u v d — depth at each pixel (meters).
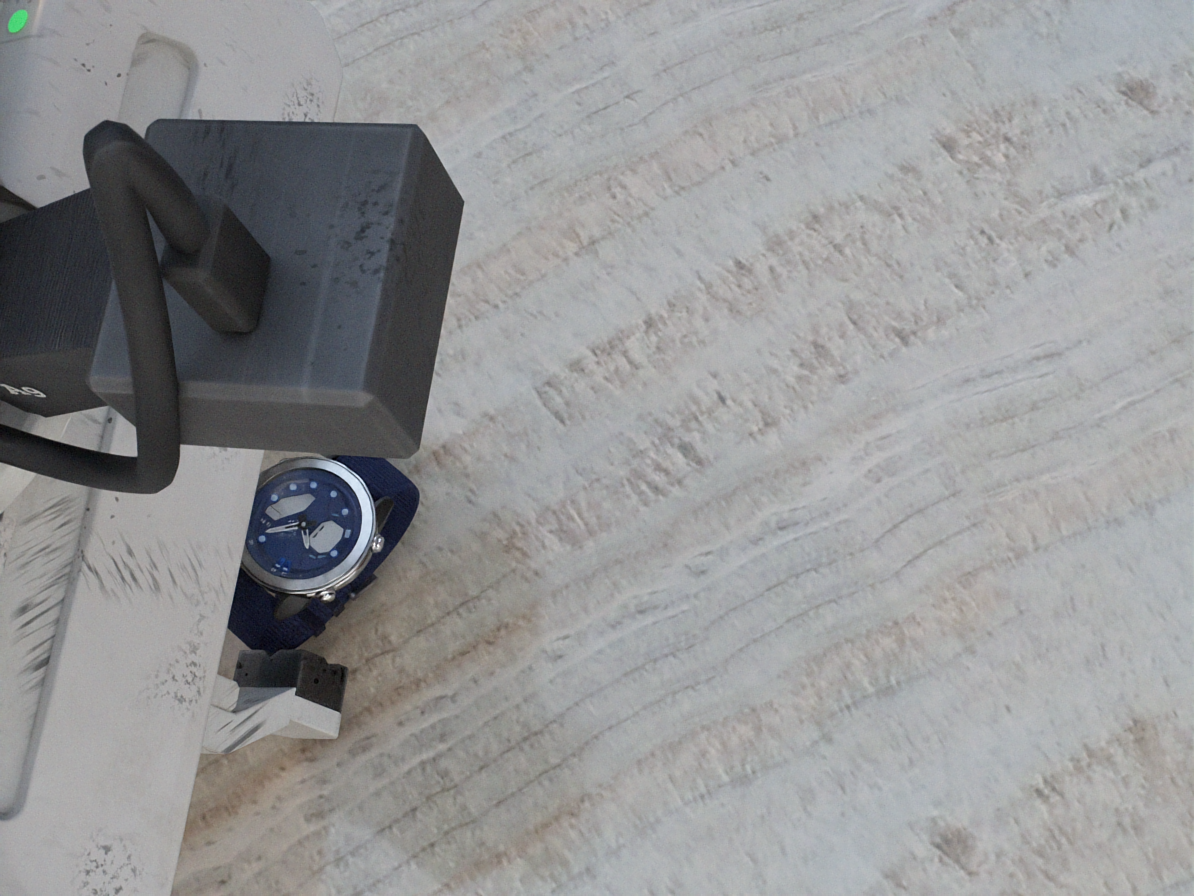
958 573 0.412
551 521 0.422
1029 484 0.419
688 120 0.461
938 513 0.418
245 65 0.369
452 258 0.278
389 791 0.401
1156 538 0.413
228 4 0.366
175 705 0.342
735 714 0.403
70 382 0.283
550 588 0.416
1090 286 0.438
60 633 0.324
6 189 0.333
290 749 0.405
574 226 0.451
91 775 0.325
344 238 0.259
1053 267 0.440
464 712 0.406
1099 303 0.436
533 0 0.477
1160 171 0.448
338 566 0.384
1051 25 0.466
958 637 0.407
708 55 0.468
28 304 0.280
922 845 0.390
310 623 0.413
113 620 0.332
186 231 0.236
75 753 0.323
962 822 0.391
